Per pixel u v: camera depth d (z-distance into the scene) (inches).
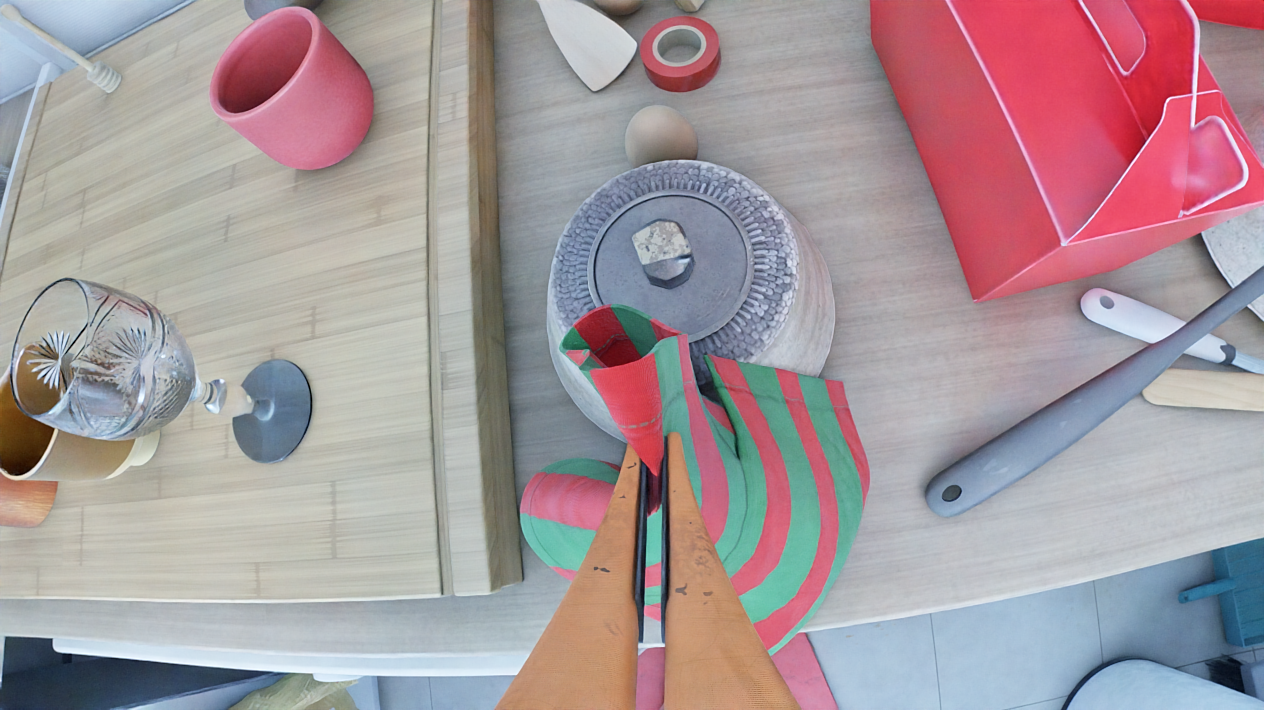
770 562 10.34
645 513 6.04
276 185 16.00
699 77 16.09
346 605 15.05
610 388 6.35
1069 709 39.26
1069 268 11.23
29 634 16.98
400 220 14.86
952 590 12.63
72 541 14.90
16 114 24.18
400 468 13.39
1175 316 12.84
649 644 13.58
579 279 12.41
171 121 17.83
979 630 43.14
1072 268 11.31
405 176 15.14
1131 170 7.88
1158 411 12.48
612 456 14.69
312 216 15.46
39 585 14.84
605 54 16.56
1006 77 9.46
